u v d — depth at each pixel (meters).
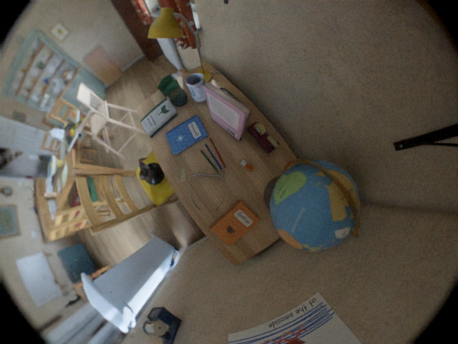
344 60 0.118
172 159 0.478
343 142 0.253
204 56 0.607
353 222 0.127
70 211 0.374
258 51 0.295
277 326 0.100
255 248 0.422
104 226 0.300
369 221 0.178
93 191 0.722
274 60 0.279
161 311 0.171
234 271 0.409
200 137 0.475
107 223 0.323
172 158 0.478
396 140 0.095
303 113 0.342
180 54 0.933
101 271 0.732
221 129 0.495
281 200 0.223
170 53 0.945
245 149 0.482
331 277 0.146
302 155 0.494
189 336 0.113
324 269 0.182
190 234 1.107
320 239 0.145
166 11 0.141
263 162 0.474
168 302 0.306
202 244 0.957
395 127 0.089
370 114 0.136
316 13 0.080
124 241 1.062
